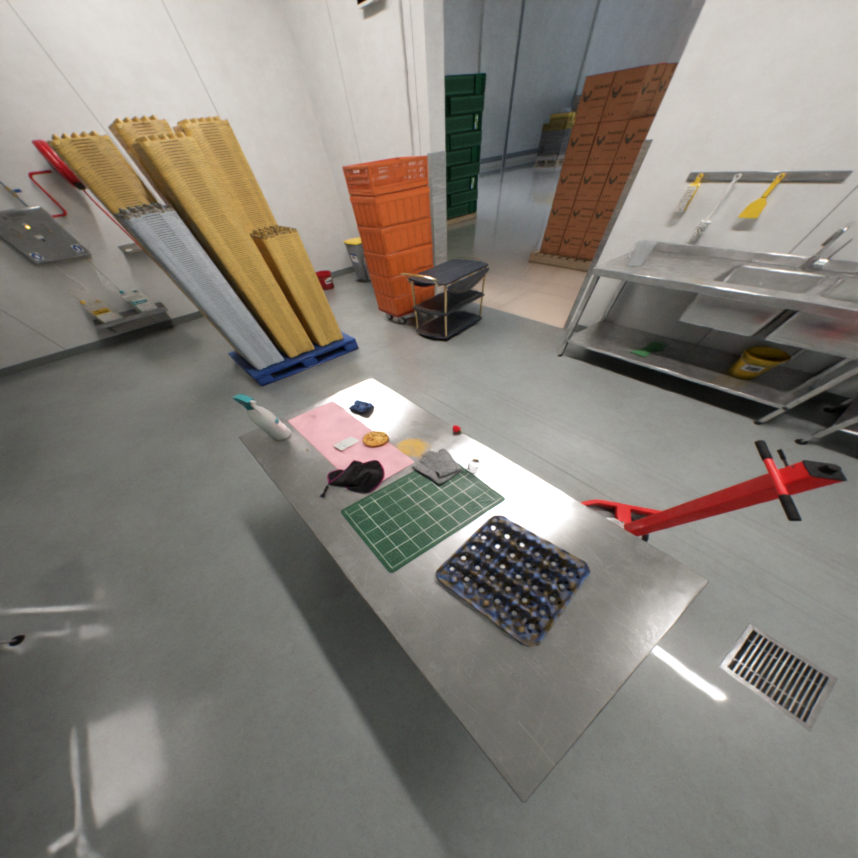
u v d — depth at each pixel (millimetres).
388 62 2401
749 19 1287
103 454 2323
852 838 863
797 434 1855
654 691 1114
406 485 921
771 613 1244
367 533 822
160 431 2456
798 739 1001
